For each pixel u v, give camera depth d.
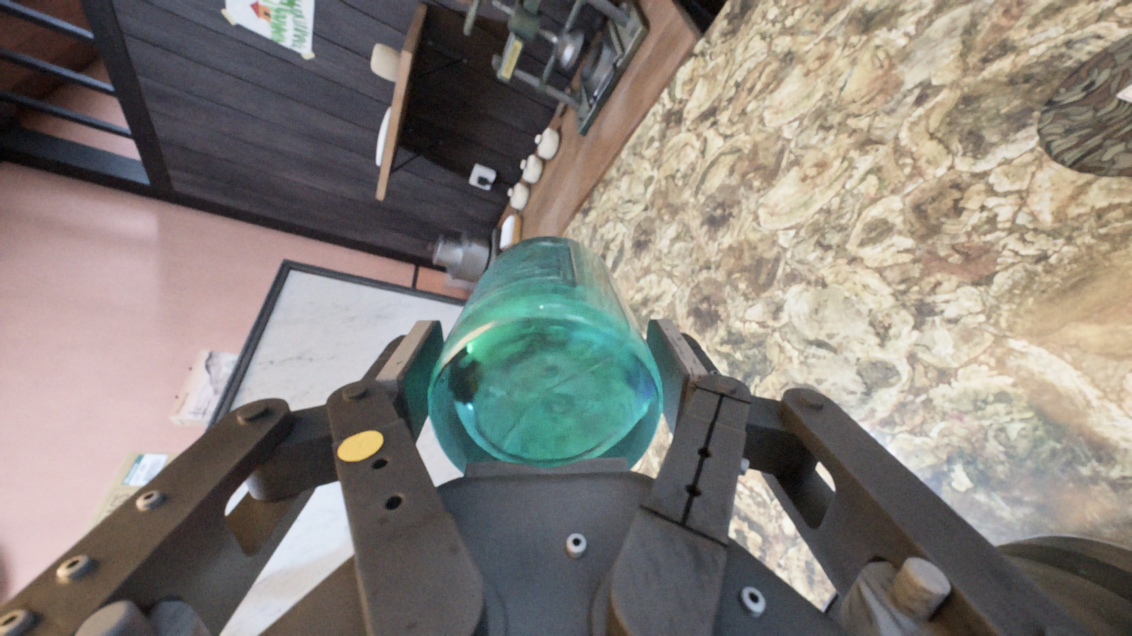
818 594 0.327
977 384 0.270
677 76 0.682
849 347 0.346
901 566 0.059
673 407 0.107
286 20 1.094
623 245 0.720
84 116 1.316
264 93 1.252
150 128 1.309
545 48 1.218
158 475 0.065
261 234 1.684
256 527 0.077
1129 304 0.222
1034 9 0.285
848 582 0.070
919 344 0.303
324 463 0.084
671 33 0.798
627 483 0.067
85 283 1.294
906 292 0.318
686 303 0.541
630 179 0.750
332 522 0.748
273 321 0.888
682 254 0.570
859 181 0.370
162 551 0.055
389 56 1.006
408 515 0.054
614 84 0.976
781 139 0.459
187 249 1.505
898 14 0.371
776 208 0.445
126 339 1.272
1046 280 0.252
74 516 1.028
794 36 0.475
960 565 0.054
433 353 0.119
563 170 1.184
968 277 0.286
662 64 0.803
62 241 1.322
